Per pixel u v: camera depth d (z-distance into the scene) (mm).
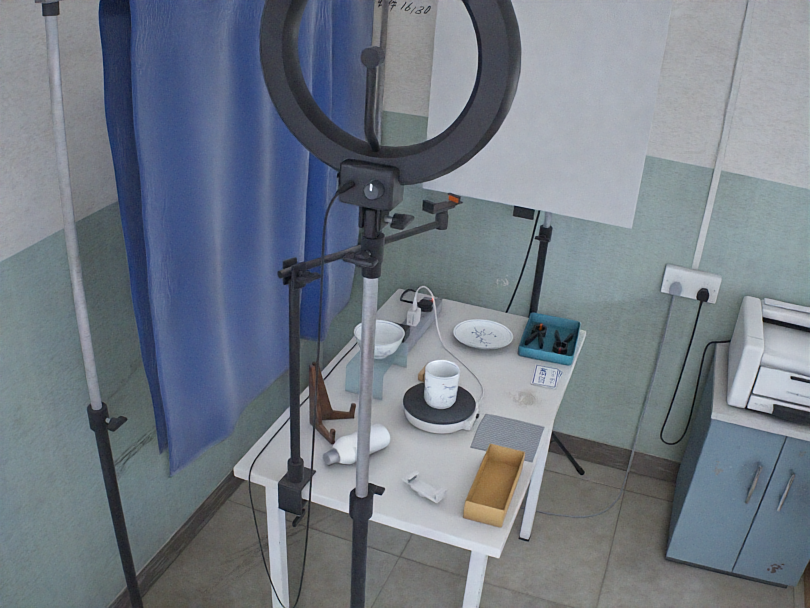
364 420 1131
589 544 2451
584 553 2414
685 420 2625
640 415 2676
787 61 2032
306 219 1924
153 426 2017
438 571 2313
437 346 2032
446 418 1689
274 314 1841
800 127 2097
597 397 2703
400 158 927
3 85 1285
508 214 2524
